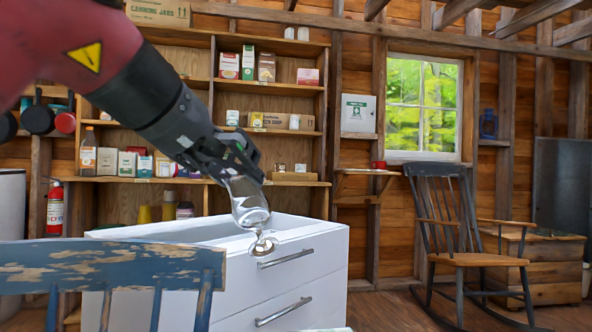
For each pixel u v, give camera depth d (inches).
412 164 98.40
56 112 80.39
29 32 8.55
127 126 12.51
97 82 10.66
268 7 96.79
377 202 96.85
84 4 9.65
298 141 92.41
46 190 83.22
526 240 86.33
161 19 74.76
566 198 111.03
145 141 84.12
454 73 911.93
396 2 105.36
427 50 101.76
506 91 109.90
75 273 18.81
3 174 70.99
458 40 101.35
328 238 52.10
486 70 112.41
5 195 71.82
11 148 83.36
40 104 78.36
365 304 88.21
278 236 46.99
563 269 89.61
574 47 118.26
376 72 100.26
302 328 47.47
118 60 10.62
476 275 97.13
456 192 110.06
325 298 51.89
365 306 86.96
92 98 11.25
